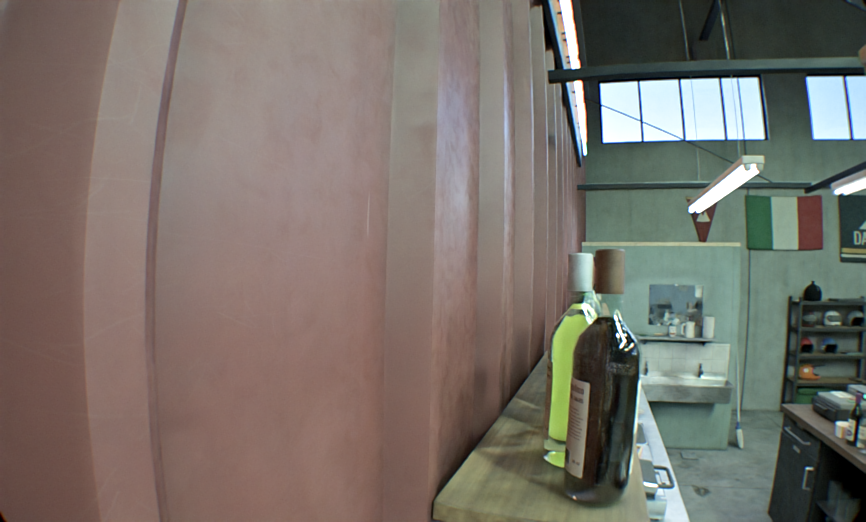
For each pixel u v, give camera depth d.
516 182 1.065
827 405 2.308
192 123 0.212
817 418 2.193
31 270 0.122
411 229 0.436
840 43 4.769
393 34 0.432
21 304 0.121
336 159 0.344
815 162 4.948
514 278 1.056
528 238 1.067
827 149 4.876
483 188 0.750
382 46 0.411
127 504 0.136
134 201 0.147
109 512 0.128
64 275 0.125
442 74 0.460
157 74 0.151
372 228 0.402
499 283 0.751
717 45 5.512
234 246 0.245
